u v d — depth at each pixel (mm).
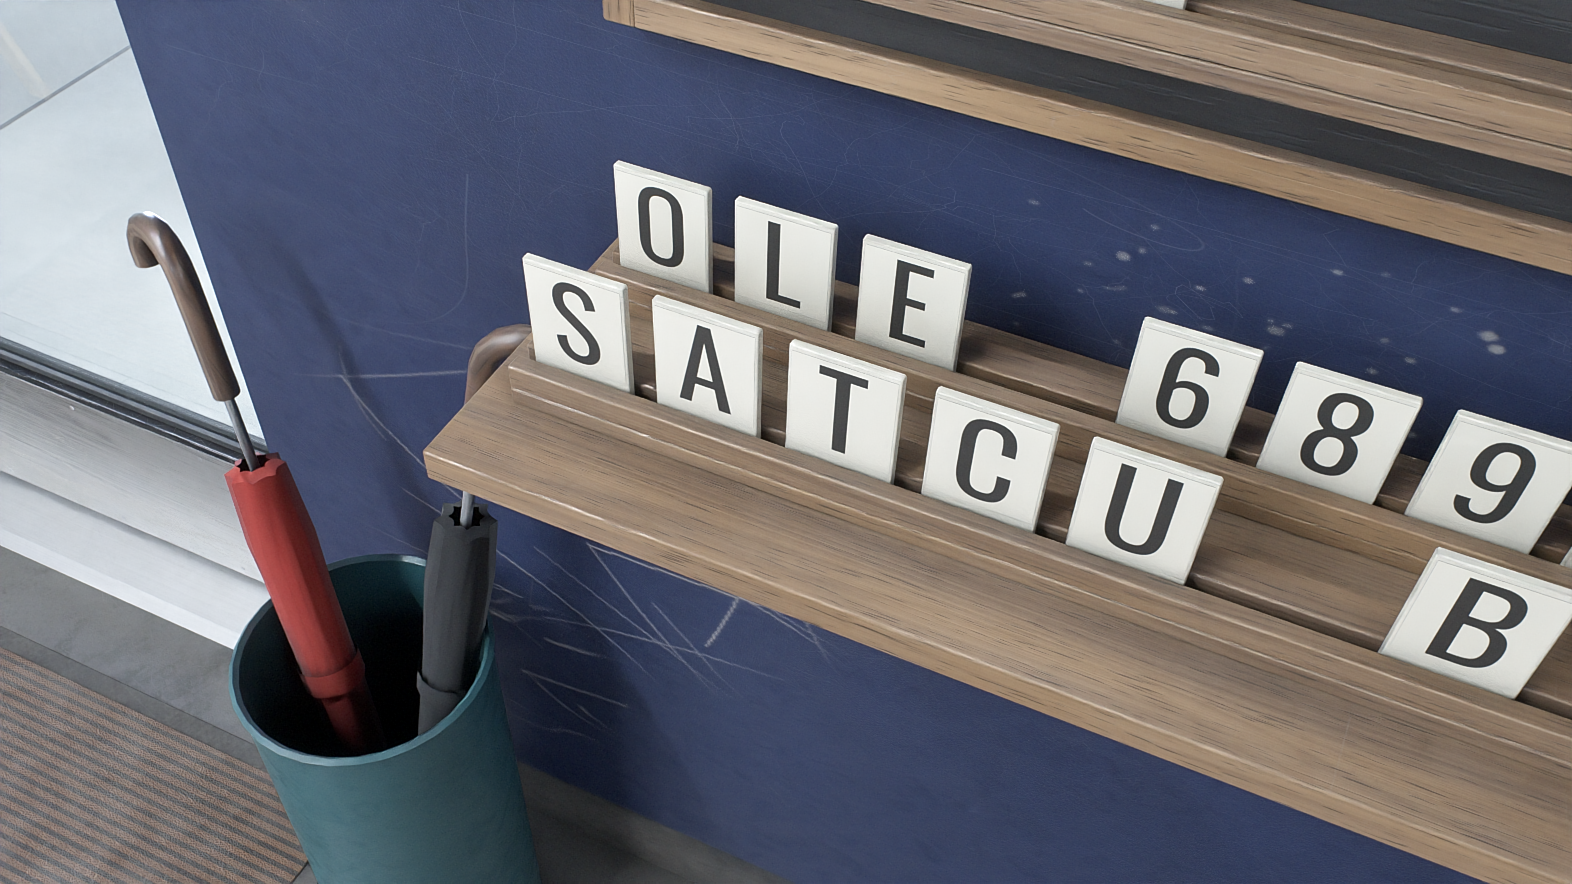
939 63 712
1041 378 758
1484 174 632
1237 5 612
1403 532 688
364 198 1004
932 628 670
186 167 1070
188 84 1004
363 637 1292
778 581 688
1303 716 641
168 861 1525
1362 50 595
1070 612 680
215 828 1555
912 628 670
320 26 908
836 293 849
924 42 711
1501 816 607
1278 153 663
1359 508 697
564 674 1346
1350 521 698
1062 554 669
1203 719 638
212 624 1756
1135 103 683
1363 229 690
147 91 1029
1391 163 648
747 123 811
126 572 1809
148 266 1045
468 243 987
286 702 1253
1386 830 612
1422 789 615
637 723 1348
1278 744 630
